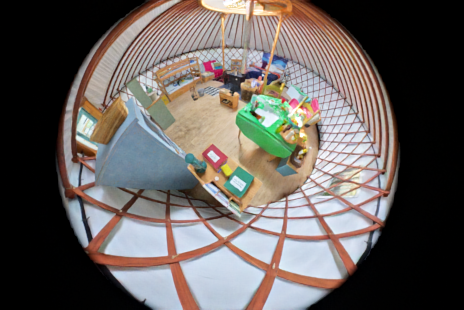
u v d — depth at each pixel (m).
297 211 0.665
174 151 0.577
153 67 1.477
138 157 0.315
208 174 0.768
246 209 1.180
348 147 0.673
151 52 0.786
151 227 0.278
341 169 0.648
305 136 1.283
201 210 0.929
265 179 1.508
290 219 0.564
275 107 1.231
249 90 1.952
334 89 0.985
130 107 0.258
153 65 1.423
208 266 0.172
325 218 0.302
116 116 0.162
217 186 0.717
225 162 0.802
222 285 0.086
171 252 0.171
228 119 2.057
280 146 1.013
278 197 1.364
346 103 0.714
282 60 2.139
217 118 2.072
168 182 0.696
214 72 2.850
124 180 0.266
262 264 0.162
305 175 1.499
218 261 0.211
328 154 1.212
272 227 0.527
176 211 0.645
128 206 0.265
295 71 2.130
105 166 0.140
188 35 1.015
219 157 0.808
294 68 2.067
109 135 0.161
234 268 0.173
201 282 0.088
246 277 0.121
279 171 1.501
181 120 2.085
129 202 0.301
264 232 0.444
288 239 0.314
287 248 0.241
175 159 0.618
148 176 0.439
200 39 1.477
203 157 0.831
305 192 1.020
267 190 1.427
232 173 0.738
